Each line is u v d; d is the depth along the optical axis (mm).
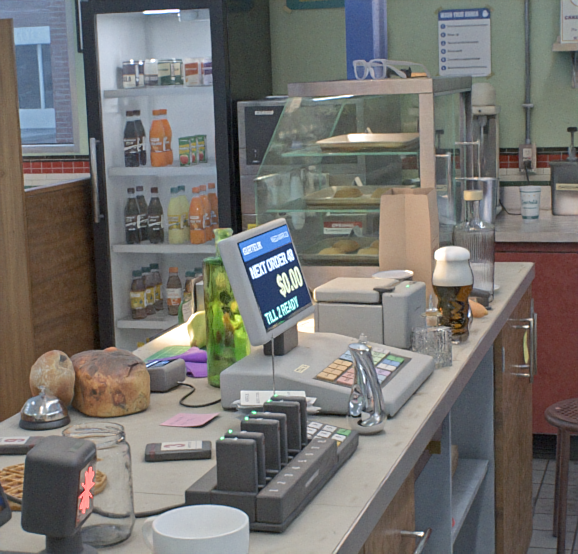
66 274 5170
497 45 5292
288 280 2331
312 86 3121
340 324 2520
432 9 5344
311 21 5500
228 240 2151
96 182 5160
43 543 1584
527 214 4914
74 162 5921
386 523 1832
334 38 5483
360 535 1640
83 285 5320
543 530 4103
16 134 4779
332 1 5453
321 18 5485
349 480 1786
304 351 2295
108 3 5084
